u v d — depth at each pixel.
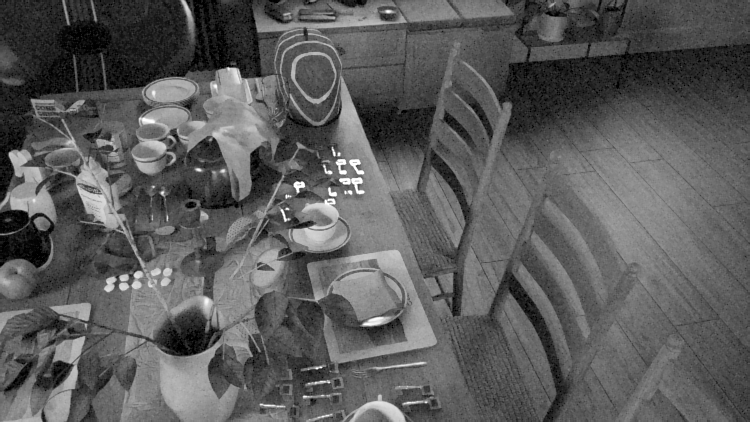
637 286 2.526
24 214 1.401
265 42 3.067
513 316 2.387
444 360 1.268
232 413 1.162
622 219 2.848
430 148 2.118
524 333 2.324
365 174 1.748
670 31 4.153
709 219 2.864
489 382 1.606
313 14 3.135
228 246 1.505
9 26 2.441
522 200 2.937
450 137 2.007
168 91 2.038
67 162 1.738
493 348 1.691
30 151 1.792
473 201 1.816
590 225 1.362
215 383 0.885
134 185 1.683
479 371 1.630
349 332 1.310
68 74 2.517
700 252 2.691
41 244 1.428
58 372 0.820
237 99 1.928
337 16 3.203
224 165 1.541
